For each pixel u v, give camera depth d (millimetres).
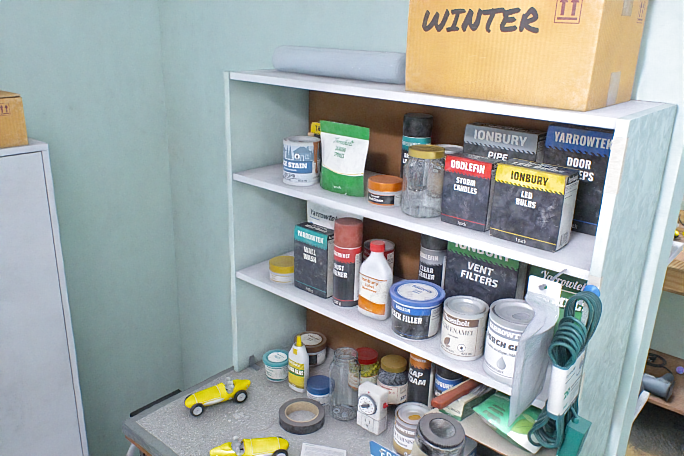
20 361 1579
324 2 1529
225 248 2048
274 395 1560
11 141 1441
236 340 1623
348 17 1491
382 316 1321
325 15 1536
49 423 1685
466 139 1231
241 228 1538
